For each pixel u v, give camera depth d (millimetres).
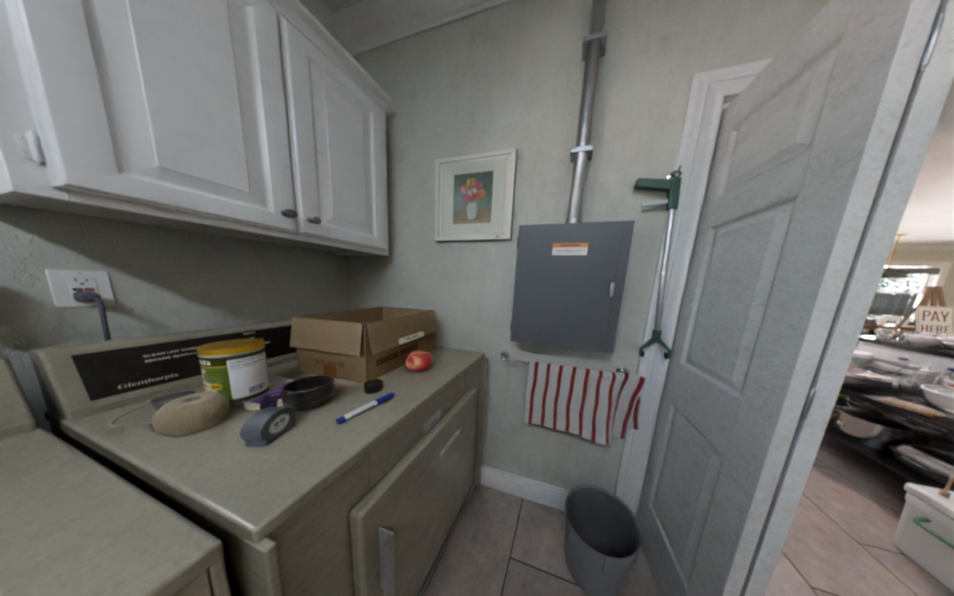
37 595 199
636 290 781
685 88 664
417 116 925
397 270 1069
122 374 483
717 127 647
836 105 376
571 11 719
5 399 383
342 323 609
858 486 1167
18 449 357
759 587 464
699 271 685
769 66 515
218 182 502
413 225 1007
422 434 583
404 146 963
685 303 738
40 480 307
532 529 901
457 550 820
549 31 744
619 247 687
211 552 239
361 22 882
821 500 1079
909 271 4322
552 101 772
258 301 835
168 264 640
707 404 593
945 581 770
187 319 683
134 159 408
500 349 970
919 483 986
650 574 773
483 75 826
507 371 975
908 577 792
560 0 723
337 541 375
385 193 957
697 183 680
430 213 973
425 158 942
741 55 619
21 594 200
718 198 636
